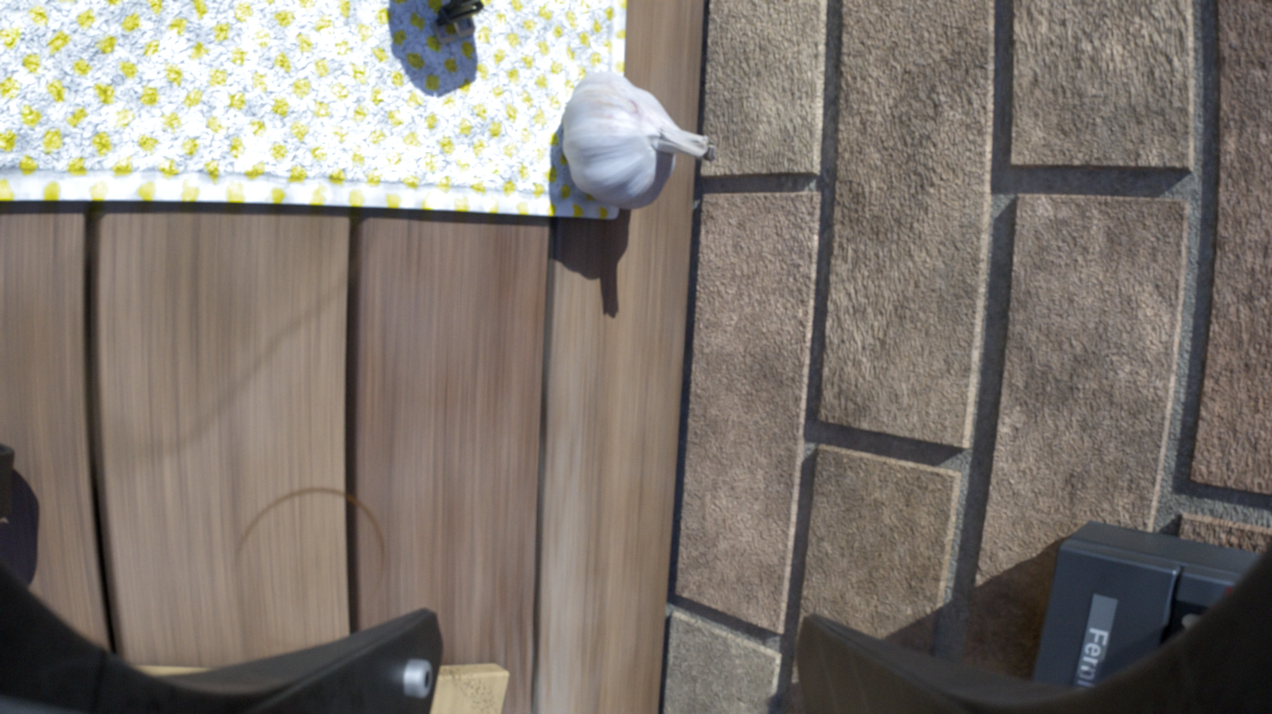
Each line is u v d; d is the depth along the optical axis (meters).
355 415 0.316
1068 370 0.312
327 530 0.309
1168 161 0.277
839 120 0.381
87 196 0.227
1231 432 0.266
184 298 0.260
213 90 0.252
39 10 0.205
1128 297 0.293
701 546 0.454
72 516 0.237
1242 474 0.263
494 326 0.357
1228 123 0.260
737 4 0.419
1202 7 0.264
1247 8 0.250
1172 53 0.271
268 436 0.288
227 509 0.279
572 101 0.340
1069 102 0.304
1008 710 0.069
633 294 0.417
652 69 0.407
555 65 0.356
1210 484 0.272
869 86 0.369
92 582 0.243
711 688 0.452
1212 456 0.272
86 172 0.226
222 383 0.273
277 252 0.283
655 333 0.432
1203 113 0.269
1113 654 0.255
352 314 0.313
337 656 0.097
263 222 0.277
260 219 0.276
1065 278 0.311
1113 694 0.053
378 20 0.293
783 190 0.411
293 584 0.300
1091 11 0.293
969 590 0.348
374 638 0.111
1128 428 0.295
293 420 0.295
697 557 0.456
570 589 0.409
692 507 0.458
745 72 0.418
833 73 0.387
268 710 0.074
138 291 0.248
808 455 0.408
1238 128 0.258
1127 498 0.295
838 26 0.383
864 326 0.378
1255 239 0.257
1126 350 0.294
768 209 0.414
